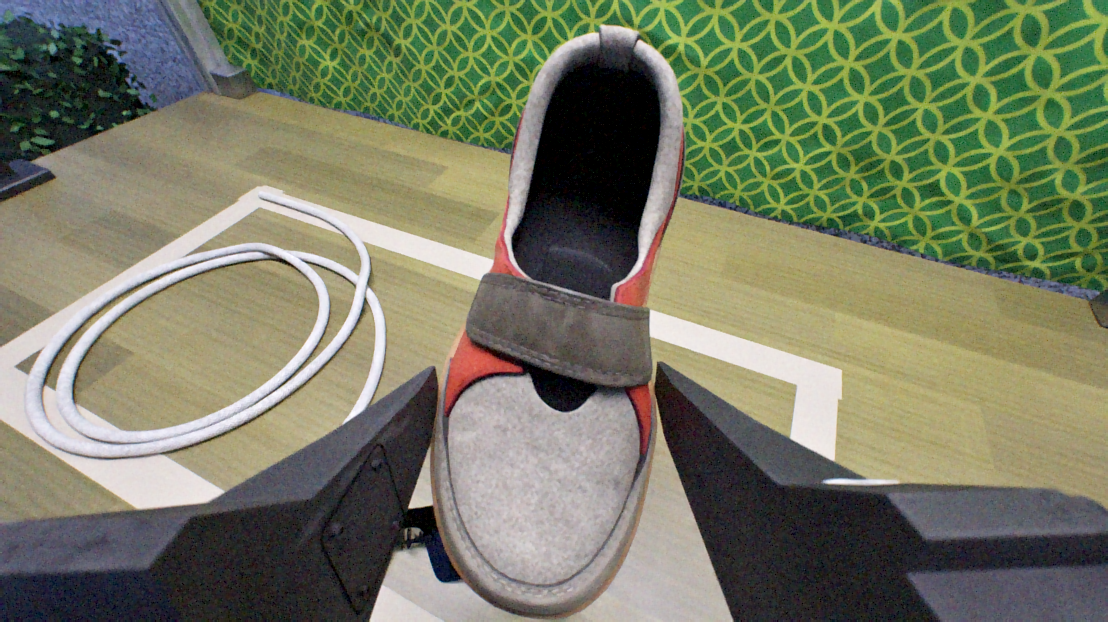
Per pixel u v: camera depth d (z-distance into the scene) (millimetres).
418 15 503
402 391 106
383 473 91
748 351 374
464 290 416
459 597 252
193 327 380
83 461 300
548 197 139
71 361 345
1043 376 364
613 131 140
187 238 457
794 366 365
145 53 1145
